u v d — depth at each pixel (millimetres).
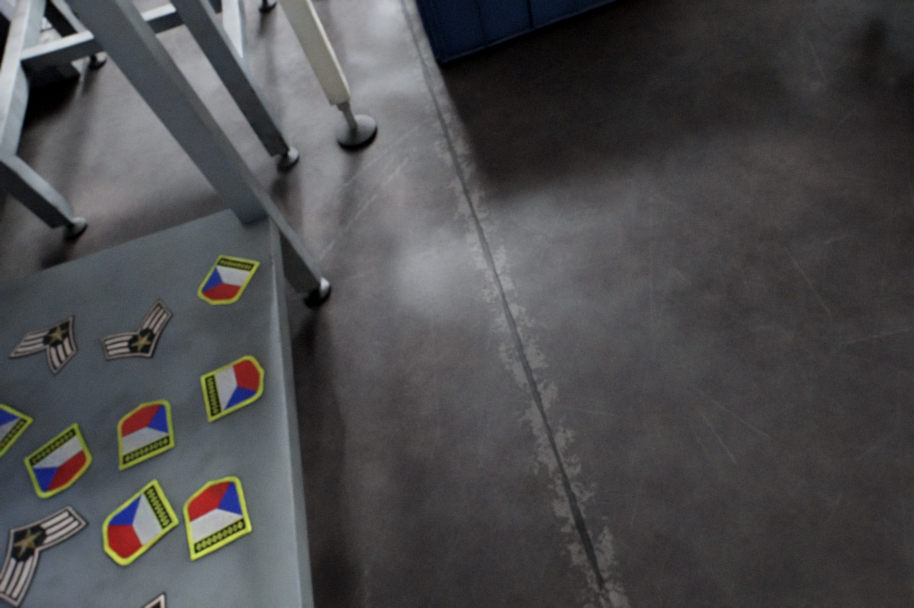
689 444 791
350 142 1208
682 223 968
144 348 786
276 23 1493
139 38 651
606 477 790
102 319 827
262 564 614
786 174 976
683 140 1054
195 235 876
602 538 754
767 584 697
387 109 1253
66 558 660
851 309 842
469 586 756
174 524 652
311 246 1101
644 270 937
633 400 835
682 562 724
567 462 809
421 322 970
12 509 704
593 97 1152
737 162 1007
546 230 1014
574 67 1204
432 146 1172
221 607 601
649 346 871
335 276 1054
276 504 644
